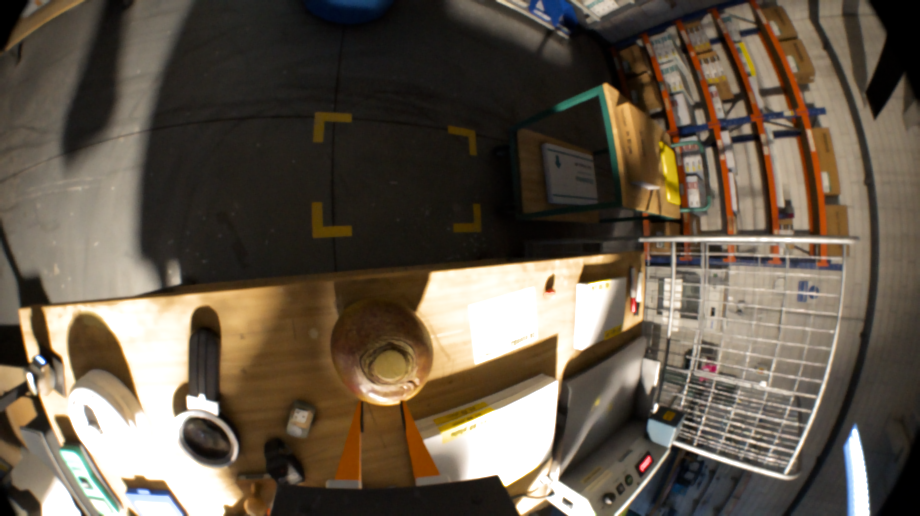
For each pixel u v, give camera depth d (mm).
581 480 535
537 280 514
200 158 807
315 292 331
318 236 1088
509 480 455
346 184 1133
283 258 1021
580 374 576
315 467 325
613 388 644
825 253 745
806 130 712
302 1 902
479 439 409
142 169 661
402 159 1249
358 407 214
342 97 1087
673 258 754
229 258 908
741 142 1565
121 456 133
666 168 1035
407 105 1242
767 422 1315
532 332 514
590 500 466
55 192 351
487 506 113
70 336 132
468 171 1425
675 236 739
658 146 1027
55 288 384
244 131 893
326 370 338
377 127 1180
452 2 1324
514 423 445
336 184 1112
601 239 1012
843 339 669
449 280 423
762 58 1020
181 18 581
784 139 1139
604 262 633
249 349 289
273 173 977
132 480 156
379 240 1219
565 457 563
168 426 217
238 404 277
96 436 109
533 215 1229
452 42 1342
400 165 1247
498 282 469
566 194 1408
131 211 651
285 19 884
